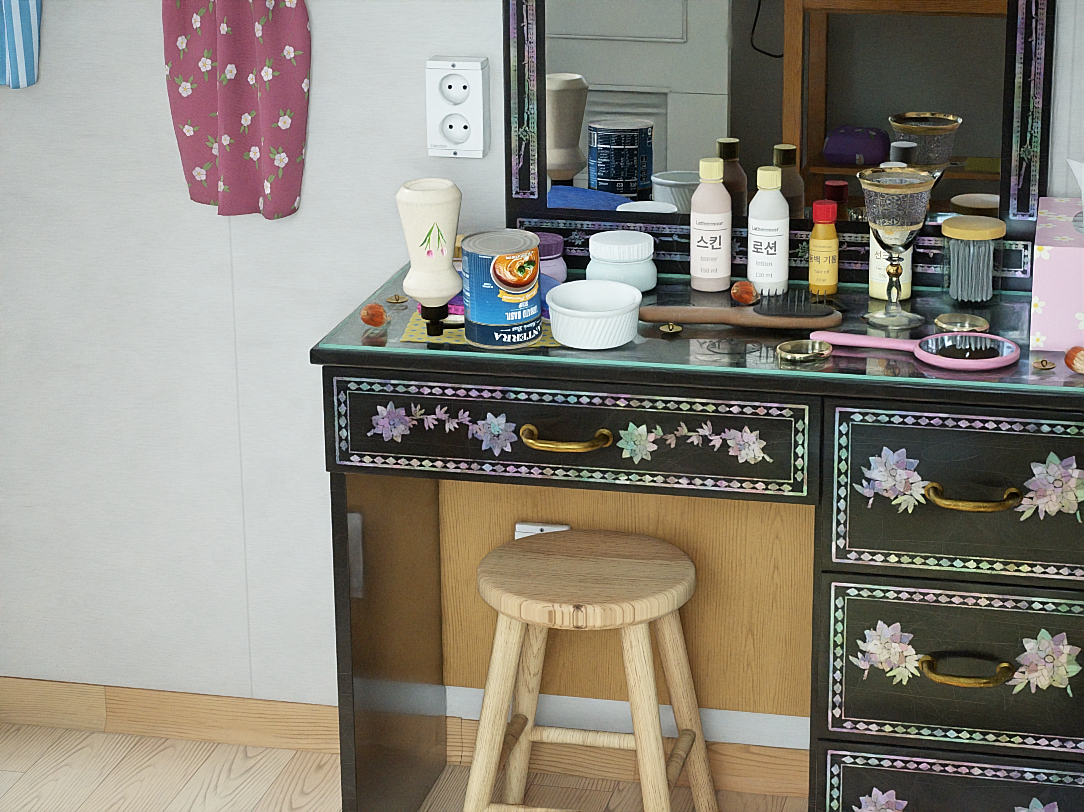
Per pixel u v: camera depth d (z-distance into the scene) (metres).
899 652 2.956
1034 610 2.904
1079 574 2.880
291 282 3.465
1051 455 2.848
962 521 2.894
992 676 2.938
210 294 3.497
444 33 3.317
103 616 3.678
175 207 3.472
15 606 3.707
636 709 3.072
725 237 3.180
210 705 3.677
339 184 3.409
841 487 2.914
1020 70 3.113
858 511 2.918
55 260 3.535
